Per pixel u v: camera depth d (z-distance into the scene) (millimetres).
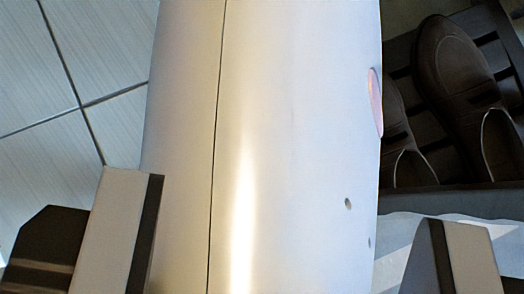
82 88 1459
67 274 117
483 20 1577
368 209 156
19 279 115
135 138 1475
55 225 124
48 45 1449
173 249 138
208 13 160
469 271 122
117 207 122
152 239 118
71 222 125
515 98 1584
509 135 1540
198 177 142
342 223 146
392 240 593
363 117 162
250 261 135
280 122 147
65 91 1452
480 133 1487
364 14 175
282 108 149
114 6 1477
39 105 1442
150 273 140
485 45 1576
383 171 1458
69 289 109
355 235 149
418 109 1592
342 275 143
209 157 143
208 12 160
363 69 167
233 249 136
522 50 1592
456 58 1514
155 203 123
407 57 1541
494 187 1044
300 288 136
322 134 150
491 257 125
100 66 1467
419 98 1543
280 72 153
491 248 127
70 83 1457
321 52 159
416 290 130
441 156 1547
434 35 1515
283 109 149
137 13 1485
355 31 169
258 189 140
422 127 1541
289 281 135
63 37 1455
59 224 124
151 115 158
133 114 1476
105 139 1463
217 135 145
